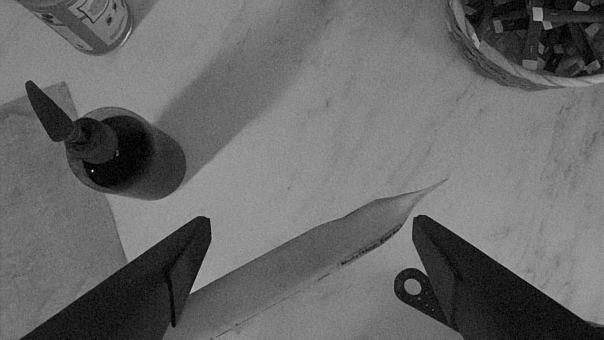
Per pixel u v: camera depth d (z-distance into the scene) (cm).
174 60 48.5
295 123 47.4
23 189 47.2
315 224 46.2
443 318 34.2
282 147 47.2
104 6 42.9
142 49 48.7
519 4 46.1
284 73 48.0
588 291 44.8
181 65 48.4
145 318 10.4
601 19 42.2
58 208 46.9
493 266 11.9
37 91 29.7
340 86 47.7
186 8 49.1
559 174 46.2
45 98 29.6
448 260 12.8
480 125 46.9
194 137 47.5
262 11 48.9
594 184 46.0
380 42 48.2
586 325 9.1
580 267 45.1
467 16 45.8
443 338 44.7
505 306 9.9
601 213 45.6
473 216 45.9
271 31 48.6
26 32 49.2
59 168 47.4
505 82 45.3
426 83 47.6
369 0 48.7
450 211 46.0
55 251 46.4
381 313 45.1
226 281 14.3
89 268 46.1
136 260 12.6
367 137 47.1
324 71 48.0
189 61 48.4
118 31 46.8
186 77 48.2
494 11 45.9
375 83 47.7
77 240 46.5
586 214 45.7
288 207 46.4
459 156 46.6
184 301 13.1
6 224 46.8
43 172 47.4
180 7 49.1
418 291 45.2
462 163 46.5
